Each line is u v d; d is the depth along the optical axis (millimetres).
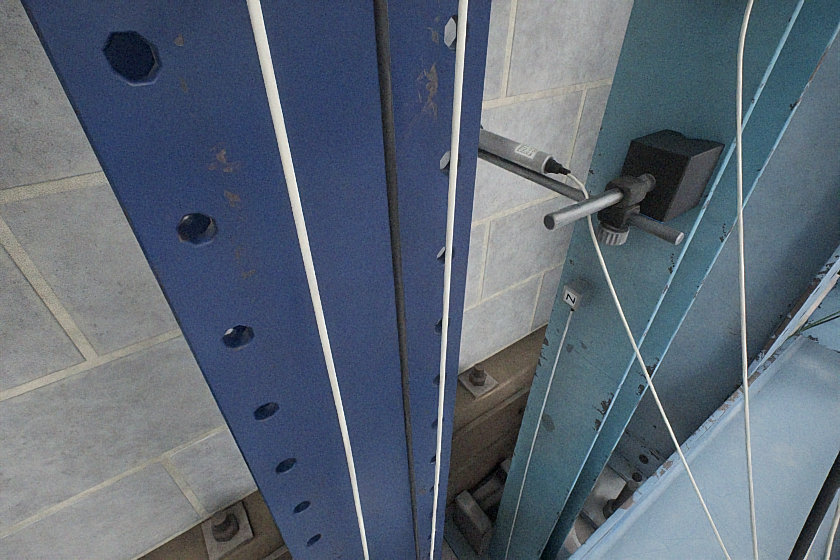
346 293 185
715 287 881
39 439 466
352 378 218
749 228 791
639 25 351
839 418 811
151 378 508
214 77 115
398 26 138
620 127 395
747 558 615
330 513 278
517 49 578
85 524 561
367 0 128
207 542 668
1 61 306
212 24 109
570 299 483
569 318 511
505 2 529
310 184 148
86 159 364
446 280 186
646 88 364
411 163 169
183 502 648
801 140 686
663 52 343
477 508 1038
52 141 345
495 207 726
